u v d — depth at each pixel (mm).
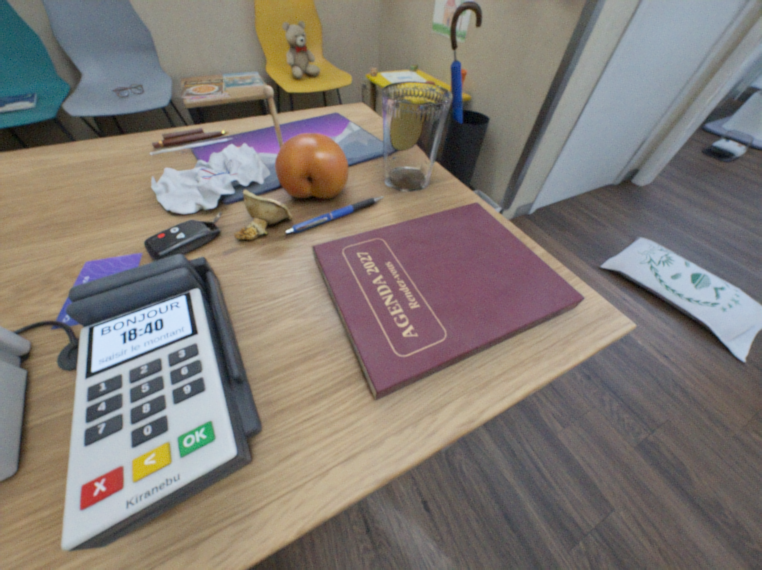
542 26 1045
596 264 1376
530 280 276
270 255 310
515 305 255
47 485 174
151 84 1508
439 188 411
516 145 1305
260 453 190
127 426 157
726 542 722
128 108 1310
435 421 206
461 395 219
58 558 154
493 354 243
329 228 344
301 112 580
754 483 808
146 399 167
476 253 298
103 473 143
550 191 1584
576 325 265
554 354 245
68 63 1454
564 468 818
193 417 162
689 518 752
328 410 209
